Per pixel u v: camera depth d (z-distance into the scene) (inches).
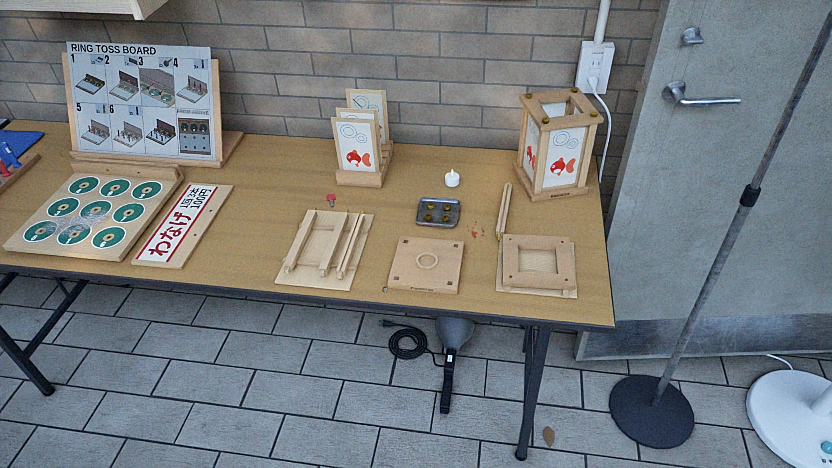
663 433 66.50
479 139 64.04
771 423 66.29
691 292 65.71
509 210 55.51
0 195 59.98
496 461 65.52
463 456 66.09
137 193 58.08
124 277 50.70
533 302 46.94
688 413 68.42
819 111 49.70
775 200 56.51
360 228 53.04
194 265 51.40
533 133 54.43
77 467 66.66
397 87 61.24
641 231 59.06
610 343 72.04
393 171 60.79
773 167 53.74
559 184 56.32
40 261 52.44
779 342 72.48
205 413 71.25
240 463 66.35
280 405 71.73
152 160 63.03
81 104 63.12
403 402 71.48
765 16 43.91
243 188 59.48
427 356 76.39
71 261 52.30
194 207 56.87
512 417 69.47
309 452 67.05
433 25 55.99
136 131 62.92
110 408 72.22
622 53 54.92
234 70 62.99
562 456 65.68
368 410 70.82
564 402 70.73
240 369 75.85
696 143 51.76
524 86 58.84
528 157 56.95
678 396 70.08
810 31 44.78
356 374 74.69
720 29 44.55
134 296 86.06
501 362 75.32
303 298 48.55
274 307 83.54
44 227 54.65
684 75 47.17
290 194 58.48
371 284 48.99
